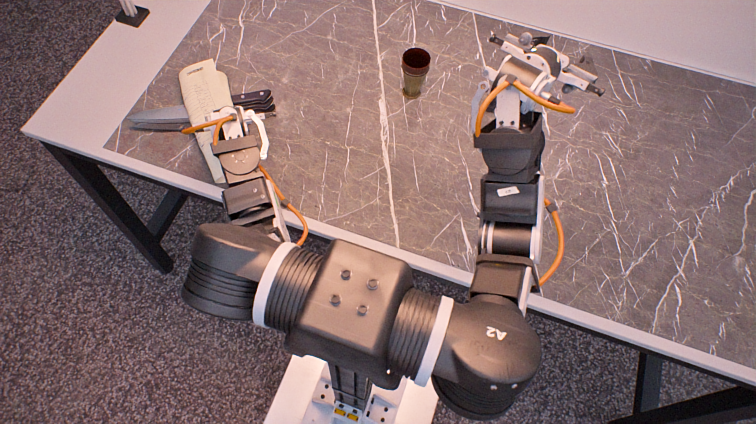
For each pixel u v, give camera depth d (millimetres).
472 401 548
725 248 1042
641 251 1033
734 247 1043
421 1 1341
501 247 718
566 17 1265
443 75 1229
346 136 1141
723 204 1088
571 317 969
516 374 518
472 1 1316
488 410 555
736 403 1087
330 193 1073
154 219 1701
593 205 1078
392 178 1094
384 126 1156
